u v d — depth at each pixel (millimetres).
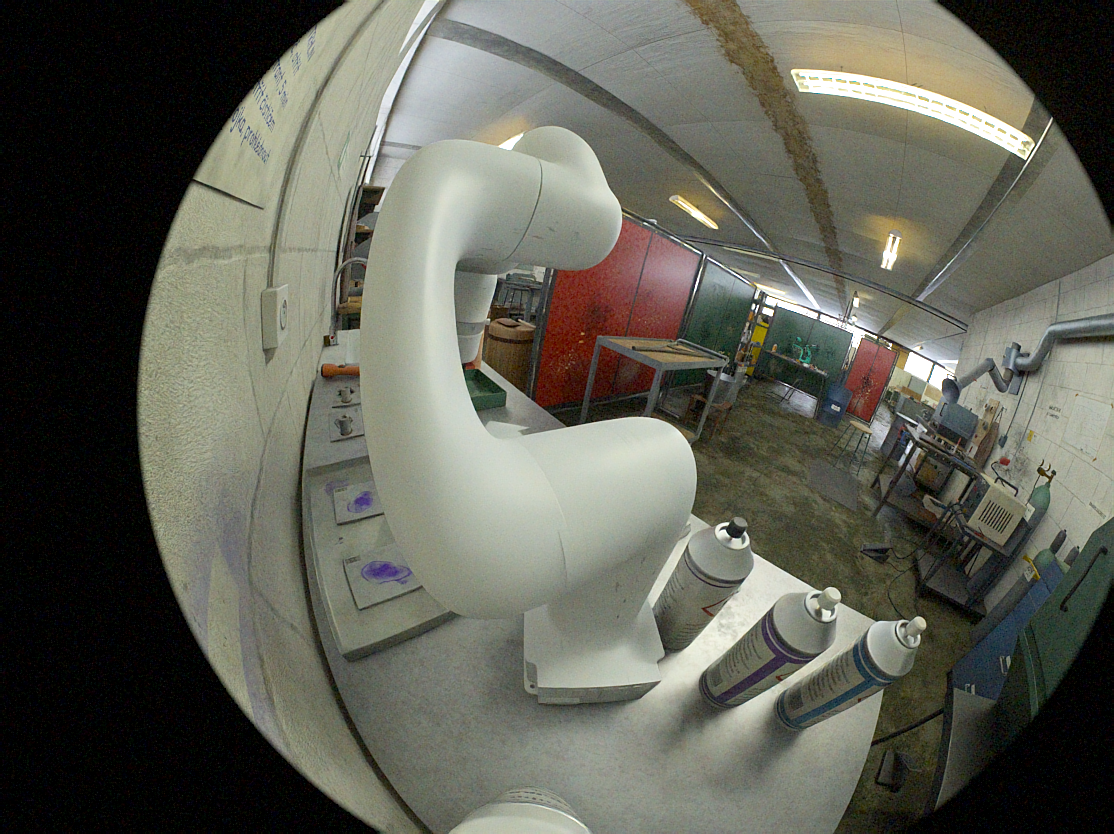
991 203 953
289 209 186
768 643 182
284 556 157
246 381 142
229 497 79
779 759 145
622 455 141
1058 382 879
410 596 242
